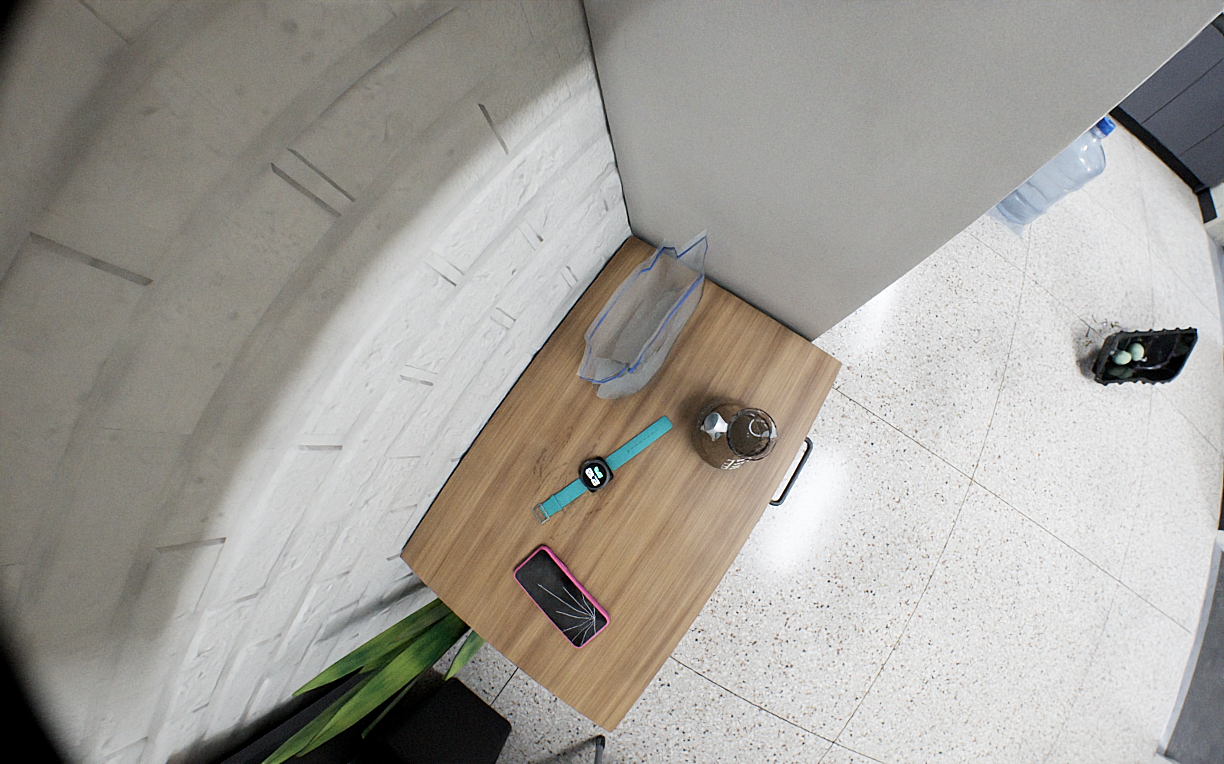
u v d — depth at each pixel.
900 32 0.144
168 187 0.087
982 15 0.113
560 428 0.486
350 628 0.385
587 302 0.544
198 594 0.152
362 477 0.303
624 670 0.387
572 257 0.481
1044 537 0.806
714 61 0.227
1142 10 0.067
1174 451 0.854
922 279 1.068
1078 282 1.078
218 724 0.177
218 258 0.121
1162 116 1.206
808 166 0.265
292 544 0.245
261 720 0.245
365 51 0.139
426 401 0.356
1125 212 1.215
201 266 0.115
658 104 0.298
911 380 0.967
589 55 0.284
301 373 0.201
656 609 0.413
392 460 0.342
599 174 0.416
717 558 0.434
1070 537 0.798
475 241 0.301
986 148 0.164
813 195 0.289
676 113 0.296
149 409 0.107
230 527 0.177
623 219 0.543
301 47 0.110
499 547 0.435
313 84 0.126
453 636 0.454
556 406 0.496
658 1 0.204
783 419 0.490
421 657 0.377
